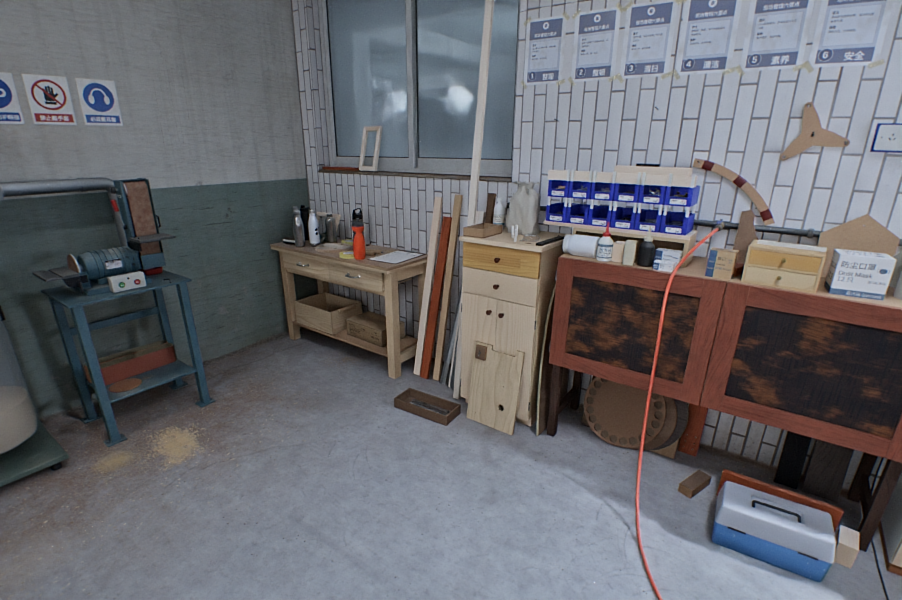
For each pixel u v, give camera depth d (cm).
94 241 250.2
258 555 167.4
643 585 156.6
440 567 163.6
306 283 374.6
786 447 201.9
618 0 198.3
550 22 217.4
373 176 312.4
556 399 231.4
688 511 189.2
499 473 211.9
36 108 218.1
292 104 330.6
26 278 229.2
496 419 244.0
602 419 235.3
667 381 190.6
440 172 291.0
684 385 186.9
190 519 183.1
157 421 248.8
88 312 254.8
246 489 200.2
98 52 233.4
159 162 268.5
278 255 347.9
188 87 272.4
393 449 228.3
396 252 304.6
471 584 157.2
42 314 237.7
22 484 199.5
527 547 172.2
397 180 300.7
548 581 158.3
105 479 204.2
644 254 186.2
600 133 218.6
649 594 153.3
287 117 329.6
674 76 194.2
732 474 191.7
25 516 181.9
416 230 303.1
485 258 229.0
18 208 221.0
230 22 283.5
